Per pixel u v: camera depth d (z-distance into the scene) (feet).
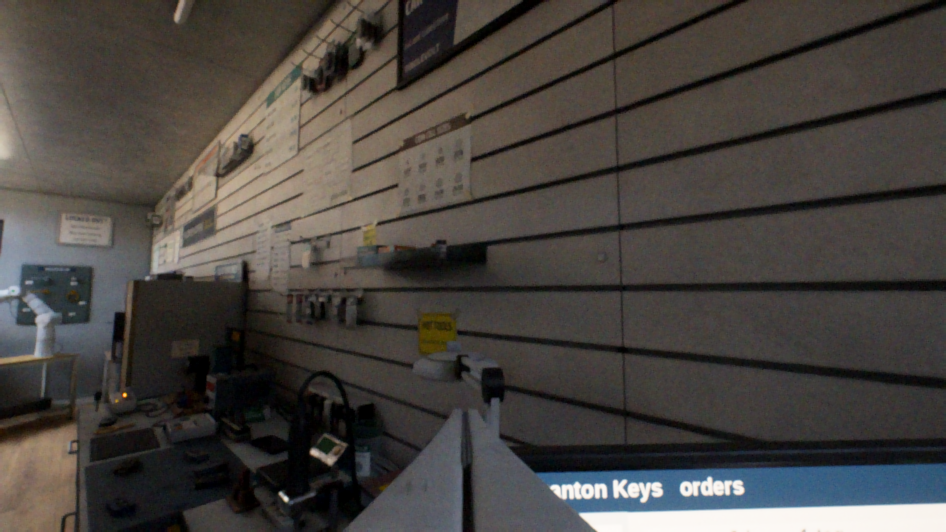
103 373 15.639
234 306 6.769
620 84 2.215
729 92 1.831
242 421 4.058
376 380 3.791
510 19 2.820
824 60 1.598
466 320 2.968
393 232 3.749
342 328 4.343
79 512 2.720
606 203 2.229
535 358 2.503
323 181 4.940
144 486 3.065
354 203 4.334
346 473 3.059
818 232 1.576
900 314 1.405
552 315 2.434
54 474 9.455
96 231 15.730
